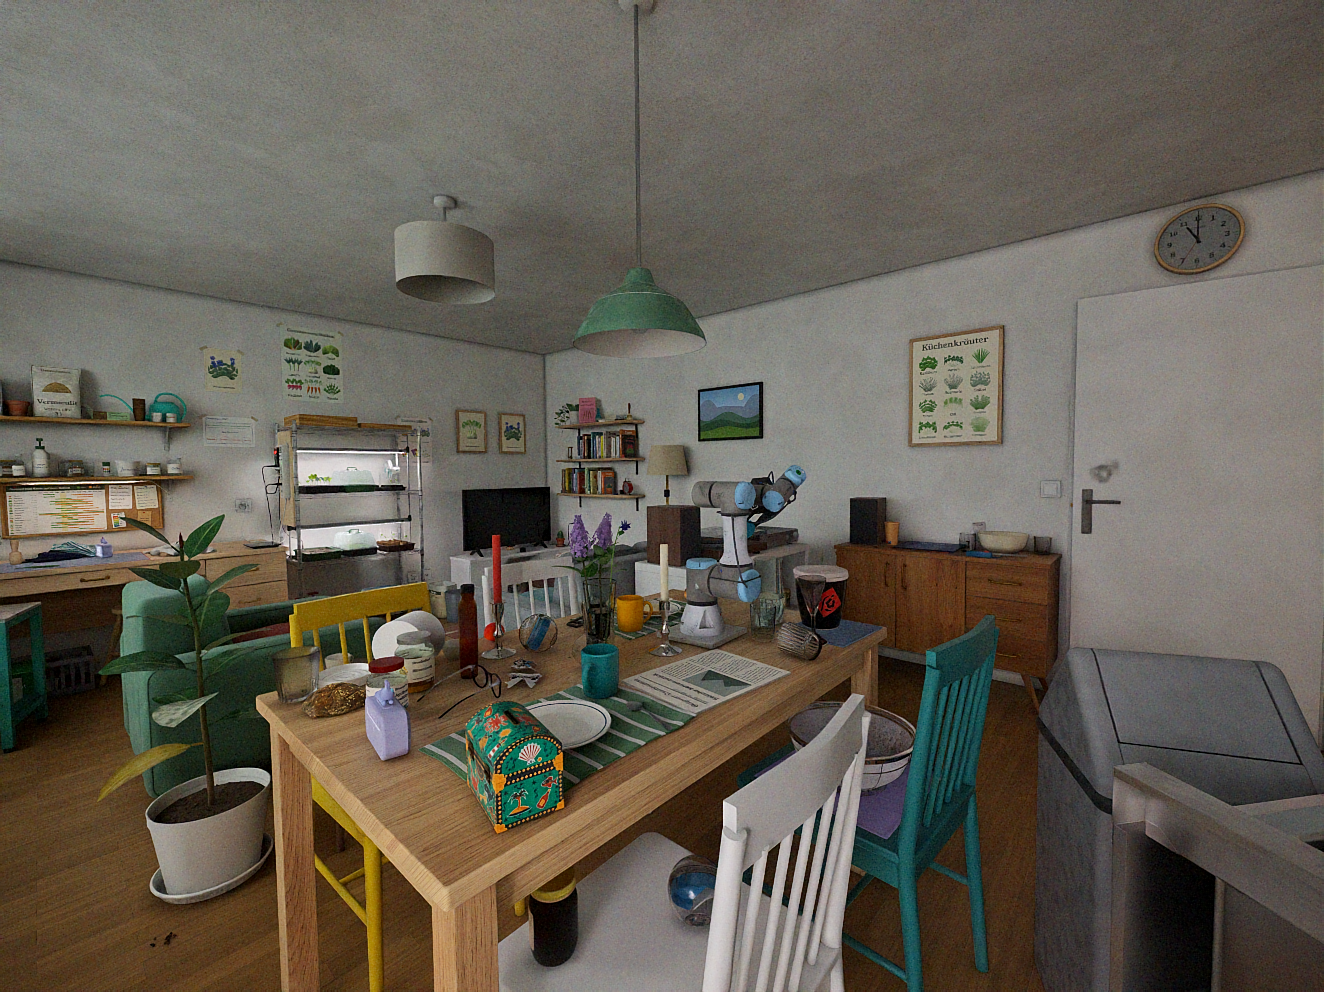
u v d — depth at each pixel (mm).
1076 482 2776
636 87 1437
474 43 1594
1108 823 1020
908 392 3476
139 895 1641
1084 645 2787
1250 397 2424
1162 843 723
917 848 1141
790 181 2384
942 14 1509
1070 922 1156
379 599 1691
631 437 4960
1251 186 2470
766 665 1355
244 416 4013
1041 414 3021
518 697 1194
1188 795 667
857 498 3392
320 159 2178
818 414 3882
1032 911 1547
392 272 3426
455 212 2638
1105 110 1927
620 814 915
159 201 2500
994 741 2500
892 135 2060
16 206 2533
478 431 5362
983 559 2844
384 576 4762
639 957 894
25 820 2003
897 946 1439
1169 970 761
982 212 2697
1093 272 2849
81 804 2096
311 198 2488
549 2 1457
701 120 1959
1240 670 1073
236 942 1473
